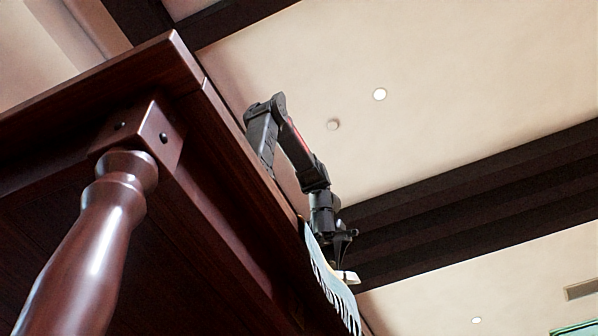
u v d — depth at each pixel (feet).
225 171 2.207
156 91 1.896
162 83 1.945
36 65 11.973
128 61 1.888
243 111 14.540
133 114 1.802
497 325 20.956
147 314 2.784
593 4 12.928
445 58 13.715
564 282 19.428
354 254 17.121
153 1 11.829
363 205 16.551
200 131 2.079
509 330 21.185
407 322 20.703
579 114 14.899
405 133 15.140
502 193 16.180
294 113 14.620
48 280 1.202
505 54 13.696
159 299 2.711
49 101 1.981
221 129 2.076
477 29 13.252
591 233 17.874
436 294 19.680
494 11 12.977
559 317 20.744
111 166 1.609
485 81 14.168
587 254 18.519
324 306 2.785
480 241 16.967
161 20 12.185
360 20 13.015
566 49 13.654
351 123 14.876
